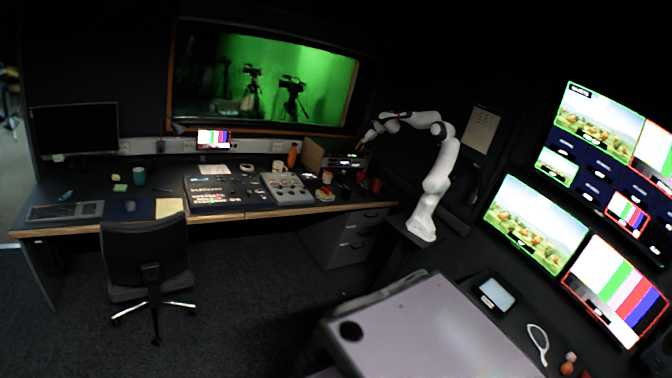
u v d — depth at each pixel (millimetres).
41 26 1141
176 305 1665
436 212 1803
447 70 1593
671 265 376
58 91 1411
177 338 1562
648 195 511
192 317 1719
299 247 2558
